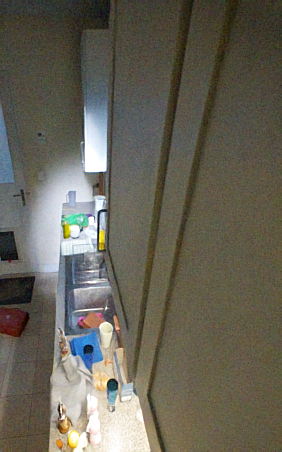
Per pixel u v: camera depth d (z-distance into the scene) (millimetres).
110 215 745
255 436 169
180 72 247
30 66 2324
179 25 229
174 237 273
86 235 2349
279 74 139
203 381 236
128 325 522
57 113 2540
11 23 2167
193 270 245
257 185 156
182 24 229
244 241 169
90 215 2723
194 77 216
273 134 143
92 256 2054
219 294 202
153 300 362
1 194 2916
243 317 174
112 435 986
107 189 740
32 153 2715
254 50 156
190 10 225
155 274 346
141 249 388
